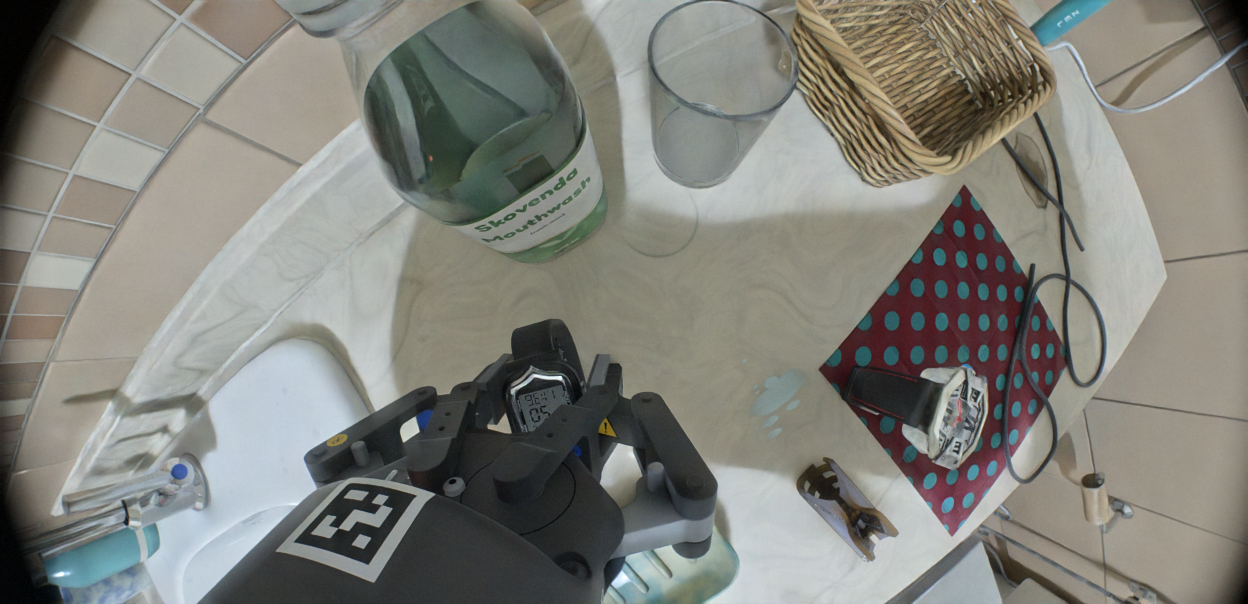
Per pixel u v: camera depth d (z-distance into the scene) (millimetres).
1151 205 225
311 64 114
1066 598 511
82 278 87
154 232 111
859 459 224
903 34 228
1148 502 299
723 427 225
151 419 192
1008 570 734
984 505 221
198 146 102
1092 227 230
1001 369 224
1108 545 386
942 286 227
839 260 229
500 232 141
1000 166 232
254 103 109
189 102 85
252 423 203
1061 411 223
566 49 186
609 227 230
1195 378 214
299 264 204
